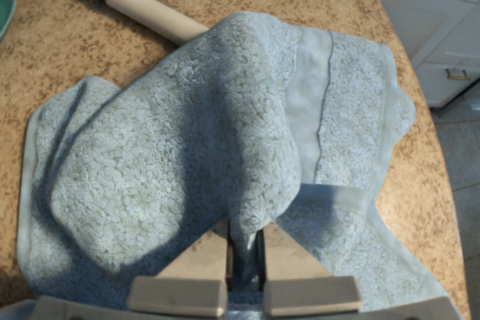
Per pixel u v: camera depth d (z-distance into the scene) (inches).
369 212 5.37
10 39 6.77
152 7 6.40
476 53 28.95
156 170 4.70
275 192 3.79
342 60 6.11
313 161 5.22
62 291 4.72
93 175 4.34
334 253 4.00
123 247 4.13
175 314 2.83
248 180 3.83
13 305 2.76
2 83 6.33
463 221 43.41
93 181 4.32
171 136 4.83
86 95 5.38
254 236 4.07
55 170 4.99
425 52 28.45
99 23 7.00
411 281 5.31
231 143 4.05
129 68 6.62
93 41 6.81
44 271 4.84
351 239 4.08
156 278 3.16
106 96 5.40
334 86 6.09
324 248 4.09
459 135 48.67
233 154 4.03
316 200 4.51
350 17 7.64
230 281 3.56
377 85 6.07
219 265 3.49
